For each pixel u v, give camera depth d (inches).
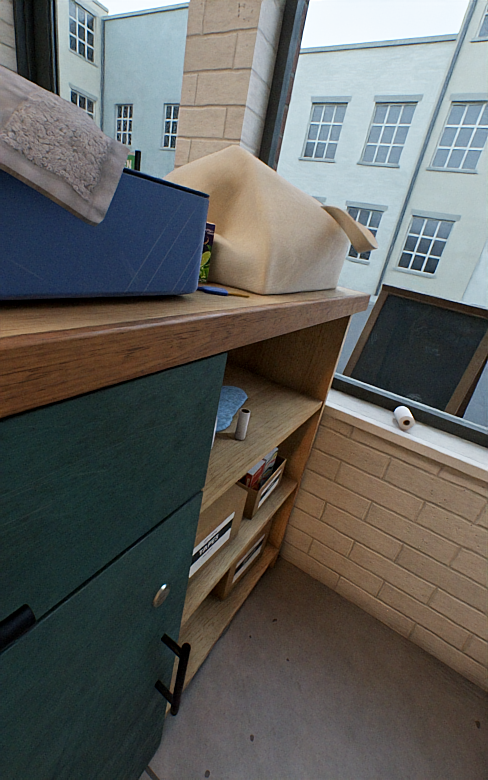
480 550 31.84
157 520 13.02
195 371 11.66
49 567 9.04
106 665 13.63
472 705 33.50
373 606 39.44
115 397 8.93
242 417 23.99
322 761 27.72
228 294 15.02
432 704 32.87
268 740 28.20
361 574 39.26
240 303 13.87
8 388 6.25
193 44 34.67
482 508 30.88
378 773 27.77
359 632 37.74
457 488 31.59
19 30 53.83
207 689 30.46
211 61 34.10
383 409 37.02
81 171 6.66
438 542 33.72
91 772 16.06
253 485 31.72
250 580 37.19
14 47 54.65
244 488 30.62
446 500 32.36
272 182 17.17
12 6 52.86
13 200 6.82
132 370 8.81
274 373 36.16
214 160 17.92
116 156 7.32
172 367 10.66
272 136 36.56
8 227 6.91
